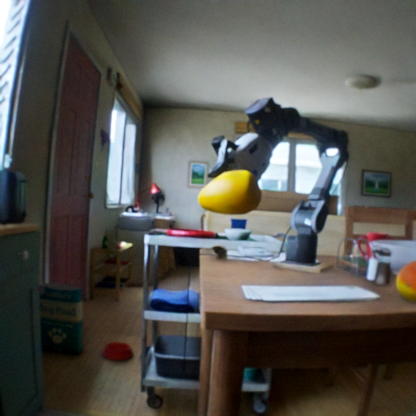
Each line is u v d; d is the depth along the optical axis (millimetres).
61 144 2495
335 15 2592
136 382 1788
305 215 1040
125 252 4149
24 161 1929
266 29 3012
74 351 2048
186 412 1521
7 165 1707
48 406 1413
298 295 671
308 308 599
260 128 889
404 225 1991
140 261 4149
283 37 3134
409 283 603
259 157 868
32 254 1319
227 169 869
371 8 2374
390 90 4104
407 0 2144
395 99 4405
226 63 3913
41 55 1973
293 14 2685
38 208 2167
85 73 2847
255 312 568
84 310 2980
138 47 3579
